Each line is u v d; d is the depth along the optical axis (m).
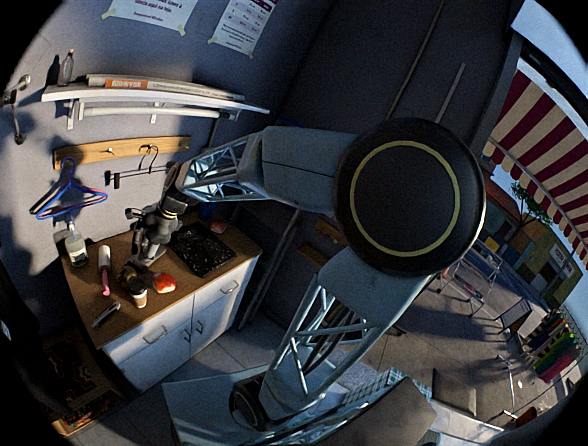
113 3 0.220
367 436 0.186
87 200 0.551
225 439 0.315
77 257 0.504
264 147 0.225
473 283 4.458
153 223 0.462
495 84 0.627
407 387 0.274
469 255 6.540
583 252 1.110
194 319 0.875
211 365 1.202
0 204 0.183
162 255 0.806
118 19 0.279
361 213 0.153
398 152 0.130
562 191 1.177
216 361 1.244
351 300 0.180
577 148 0.729
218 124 0.941
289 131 0.206
